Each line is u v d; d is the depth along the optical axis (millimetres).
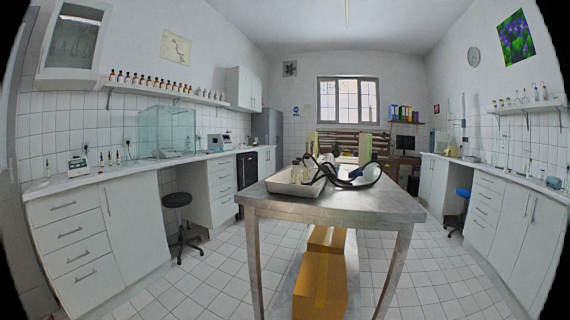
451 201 1693
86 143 791
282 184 572
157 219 1098
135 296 819
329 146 3711
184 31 1717
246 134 3442
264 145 3323
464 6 958
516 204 429
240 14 2390
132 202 892
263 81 4097
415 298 875
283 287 946
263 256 1620
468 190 1364
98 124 916
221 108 2685
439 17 1512
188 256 1482
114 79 939
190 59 1921
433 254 1282
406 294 946
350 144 3600
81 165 581
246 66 3294
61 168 563
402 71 3175
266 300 1089
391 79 3306
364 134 1094
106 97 958
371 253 1559
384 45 3020
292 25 2796
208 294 1076
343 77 3810
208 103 2260
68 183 418
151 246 1017
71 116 630
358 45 3279
